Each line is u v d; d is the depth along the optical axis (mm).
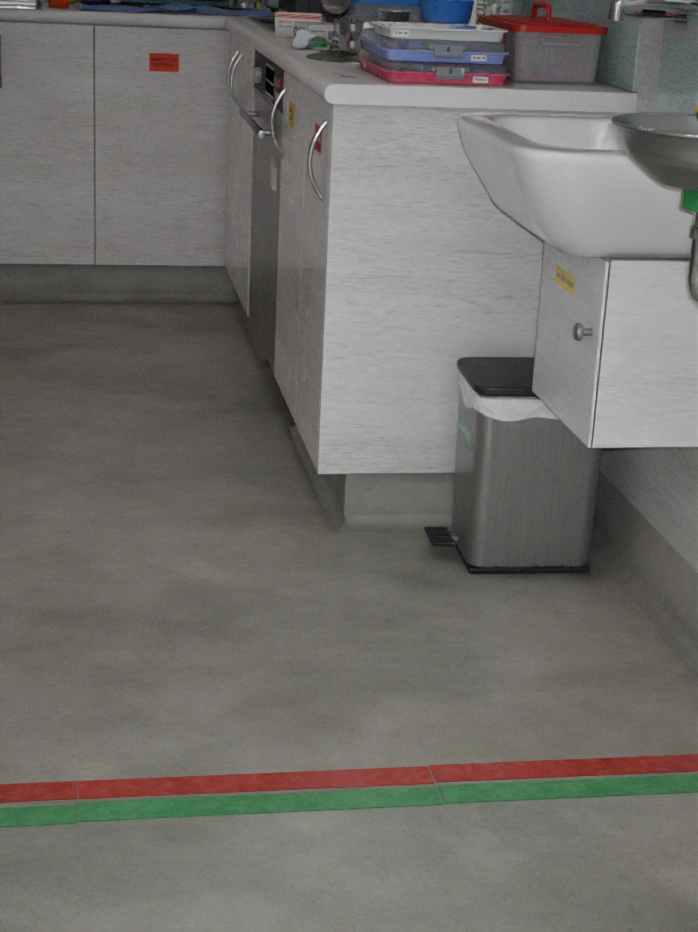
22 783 2241
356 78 3037
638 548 3023
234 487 3457
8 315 4828
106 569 2991
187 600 2872
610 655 2735
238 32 4371
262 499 3393
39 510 3269
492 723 2479
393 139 2978
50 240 4914
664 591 2893
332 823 2182
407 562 3093
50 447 3657
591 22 3256
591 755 2397
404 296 3080
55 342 4551
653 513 2952
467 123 2674
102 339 4608
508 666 2675
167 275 5074
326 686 2573
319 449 3152
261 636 2742
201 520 3258
